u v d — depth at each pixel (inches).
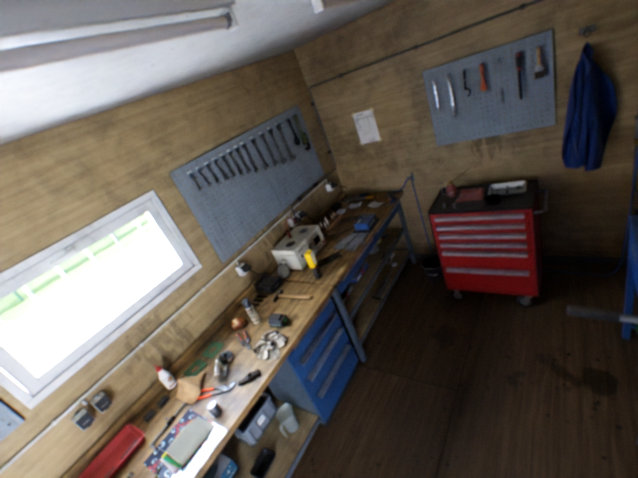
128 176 75.02
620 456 65.94
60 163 65.06
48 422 63.19
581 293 100.94
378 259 122.59
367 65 108.71
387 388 97.08
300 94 123.06
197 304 88.49
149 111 78.90
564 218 105.83
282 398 96.50
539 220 100.32
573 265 111.26
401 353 105.85
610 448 67.53
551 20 81.64
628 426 69.52
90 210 69.04
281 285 100.18
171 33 23.56
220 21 26.81
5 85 28.70
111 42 20.45
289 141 117.02
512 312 104.02
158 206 79.88
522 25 84.89
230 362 78.72
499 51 89.74
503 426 77.86
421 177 123.04
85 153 68.42
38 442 61.98
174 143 83.79
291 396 91.73
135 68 43.20
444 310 114.72
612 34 77.73
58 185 64.77
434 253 139.64
